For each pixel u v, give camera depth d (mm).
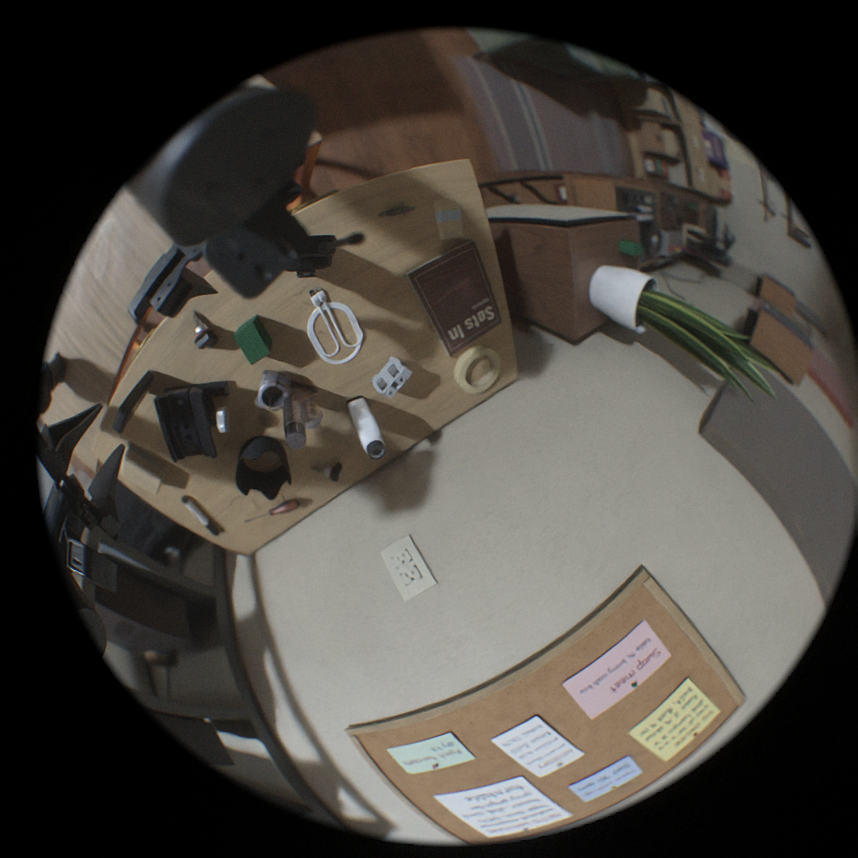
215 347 262
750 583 196
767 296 519
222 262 70
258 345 267
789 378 346
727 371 293
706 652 165
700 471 377
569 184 538
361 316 368
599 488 441
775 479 240
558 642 298
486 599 381
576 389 597
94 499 66
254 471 413
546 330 772
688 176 713
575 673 251
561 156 843
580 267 458
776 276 579
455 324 447
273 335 310
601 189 470
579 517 422
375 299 362
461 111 522
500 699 254
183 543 651
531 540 424
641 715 149
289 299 292
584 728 174
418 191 271
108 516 75
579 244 416
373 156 604
